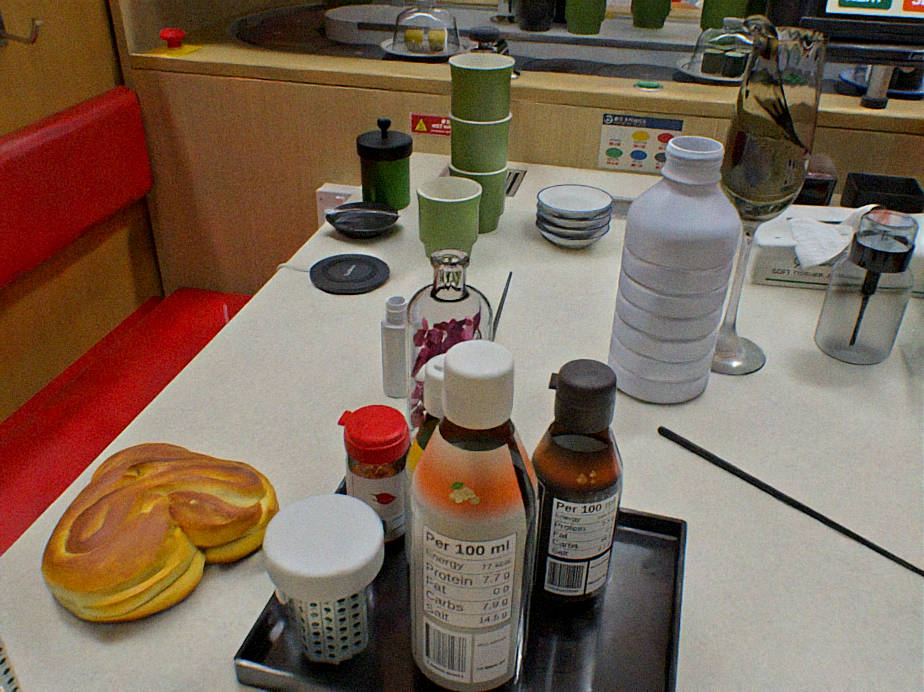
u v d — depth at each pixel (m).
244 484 0.563
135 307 1.482
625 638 0.506
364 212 1.047
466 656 0.439
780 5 1.310
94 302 1.367
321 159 1.326
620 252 0.985
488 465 0.387
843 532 0.589
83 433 1.117
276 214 1.399
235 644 0.503
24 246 1.116
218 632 0.510
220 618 0.519
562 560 0.492
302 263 0.946
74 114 1.190
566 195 1.017
